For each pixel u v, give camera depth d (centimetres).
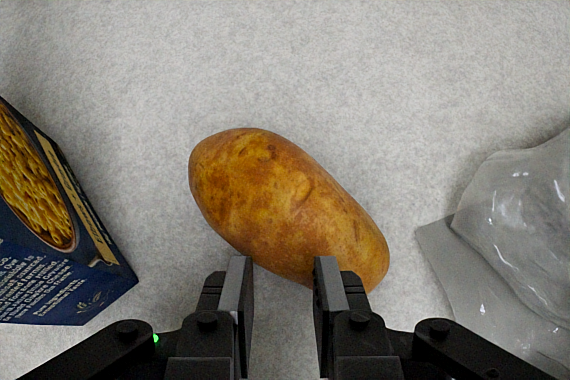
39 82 27.4
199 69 26.9
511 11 27.5
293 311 22.7
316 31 27.4
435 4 27.8
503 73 26.1
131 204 24.7
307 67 26.6
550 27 27.1
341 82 26.3
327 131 25.4
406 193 24.2
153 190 24.9
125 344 9.3
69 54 27.9
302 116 25.7
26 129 20.7
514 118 25.2
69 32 28.5
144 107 26.4
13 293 14.3
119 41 27.9
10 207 13.3
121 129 26.0
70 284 17.4
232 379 8.5
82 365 8.3
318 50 27.0
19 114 21.0
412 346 10.0
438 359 9.1
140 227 24.3
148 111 26.3
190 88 26.6
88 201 24.4
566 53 26.5
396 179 24.5
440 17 27.4
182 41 27.6
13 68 28.0
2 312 14.7
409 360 9.6
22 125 20.4
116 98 26.7
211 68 26.9
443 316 22.3
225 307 11.3
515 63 26.3
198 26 27.9
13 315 15.6
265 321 22.6
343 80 26.3
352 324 10.2
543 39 26.8
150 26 28.1
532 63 26.3
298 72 26.6
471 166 24.5
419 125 25.3
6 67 28.1
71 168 25.5
